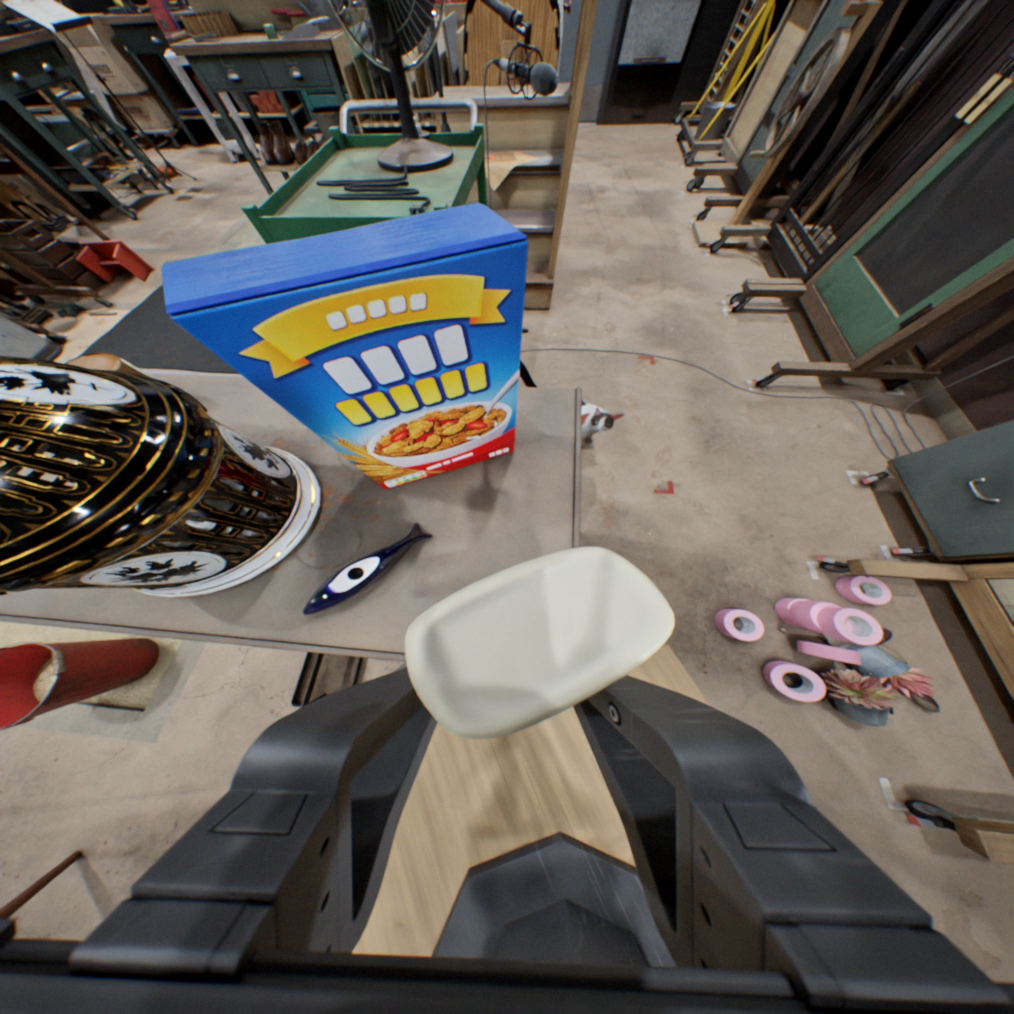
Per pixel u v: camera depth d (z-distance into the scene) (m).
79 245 2.351
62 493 0.145
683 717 0.057
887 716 0.794
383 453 0.242
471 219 0.134
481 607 0.066
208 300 0.112
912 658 0.931
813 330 1.629
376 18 0.533
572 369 1.553
